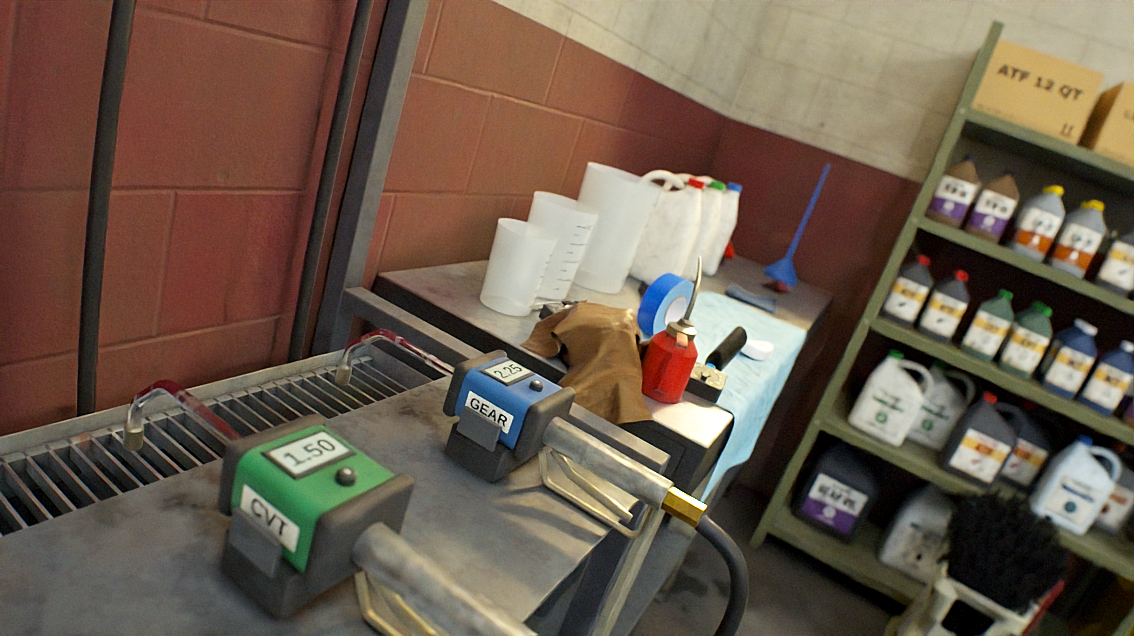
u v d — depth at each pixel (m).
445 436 0.792
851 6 2.381
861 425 2.228
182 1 0.697
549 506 0.726
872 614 2.225
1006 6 2.140
